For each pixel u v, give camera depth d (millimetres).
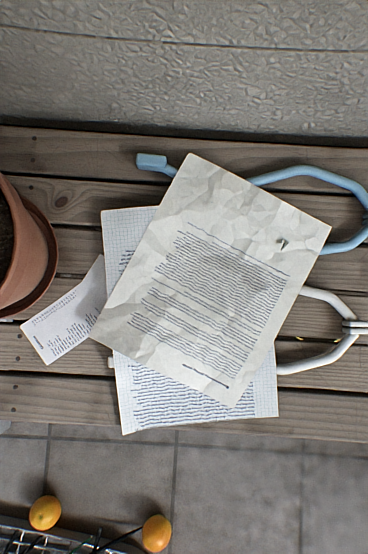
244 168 549
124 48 414
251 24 368
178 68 442
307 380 540
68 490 946
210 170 528
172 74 454
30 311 541
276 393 529
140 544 942
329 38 383
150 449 950
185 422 536
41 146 549
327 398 539
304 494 949
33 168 548
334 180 531
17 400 537
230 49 404
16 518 931
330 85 459
